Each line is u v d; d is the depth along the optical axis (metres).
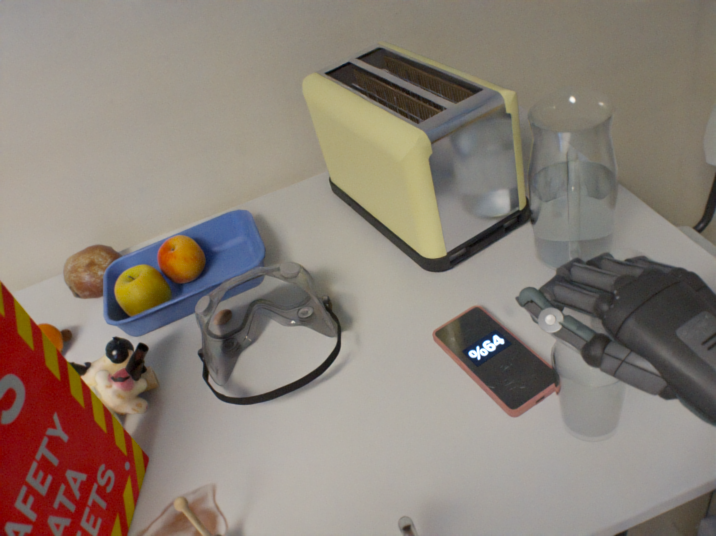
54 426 0.558
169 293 0.899
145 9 0.886
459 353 0.697
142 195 1.055
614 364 0.438
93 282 0.957
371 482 0.615
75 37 0.881
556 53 1.118
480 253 0.829
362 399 0.696
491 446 0.611
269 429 0.697
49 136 0.953
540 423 0.616
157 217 1.088
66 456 0.566
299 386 0.683
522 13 1.053
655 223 0.787
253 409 0.725
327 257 0.907
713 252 1.093
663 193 1.410
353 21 0.982
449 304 0.773
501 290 0.768
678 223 1.473
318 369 0.687
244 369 0.778
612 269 0.492
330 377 0.732
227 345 0.808
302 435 0.679
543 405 0.631
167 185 1.058
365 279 0.849
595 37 1.120
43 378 0.555
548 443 0.598
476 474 0.593
